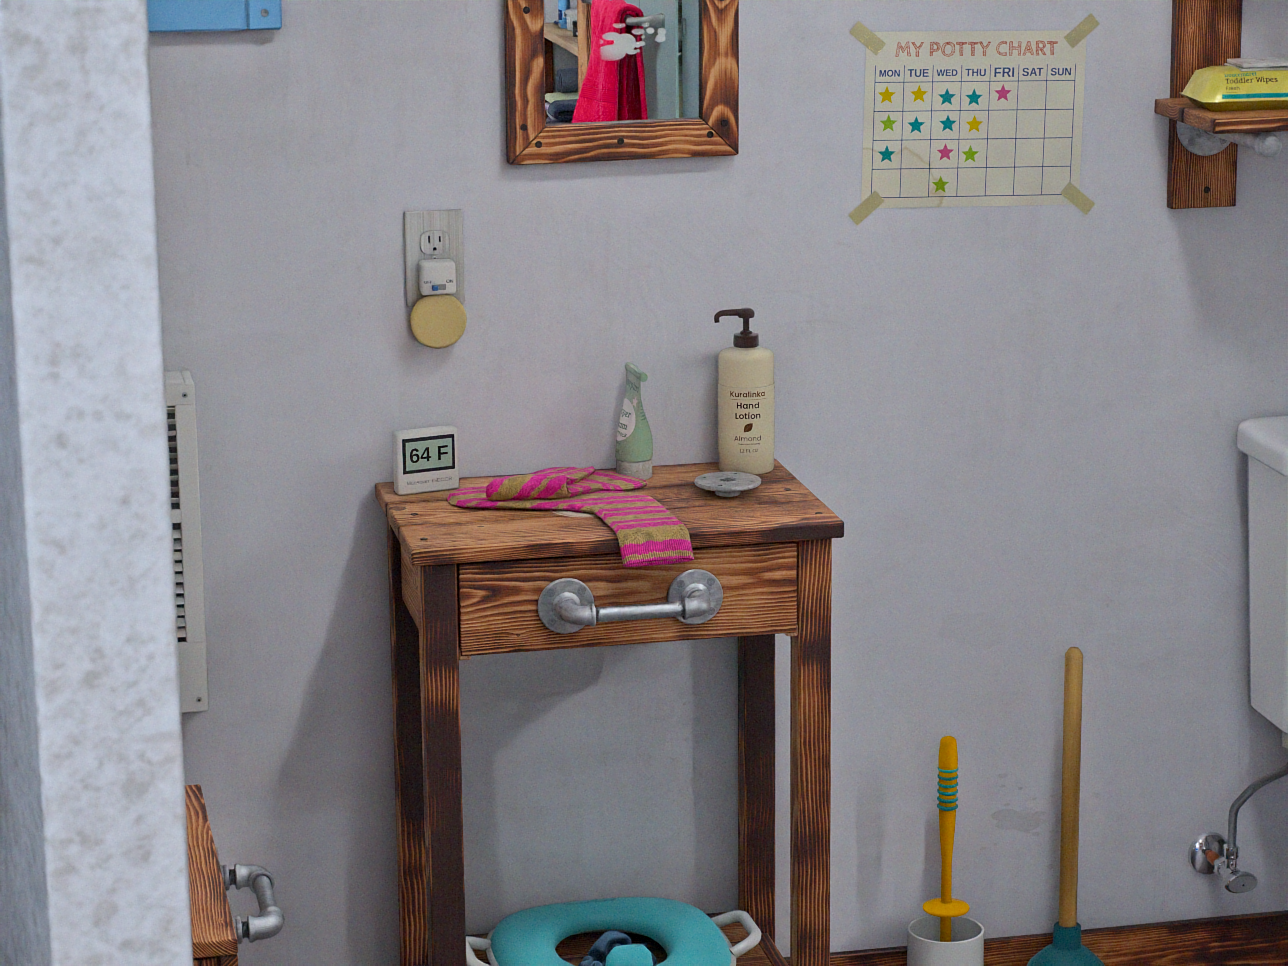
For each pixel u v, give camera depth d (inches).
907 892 162.87
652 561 141.45
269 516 151.22
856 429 156.30
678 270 152.50
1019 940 164.23
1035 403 157.92
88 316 29.02
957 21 152.41
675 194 151.57
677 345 153.38
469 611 141.52
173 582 29.90
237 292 148.34
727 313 151.37
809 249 153.60
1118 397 158.77
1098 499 159.86
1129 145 155.72
